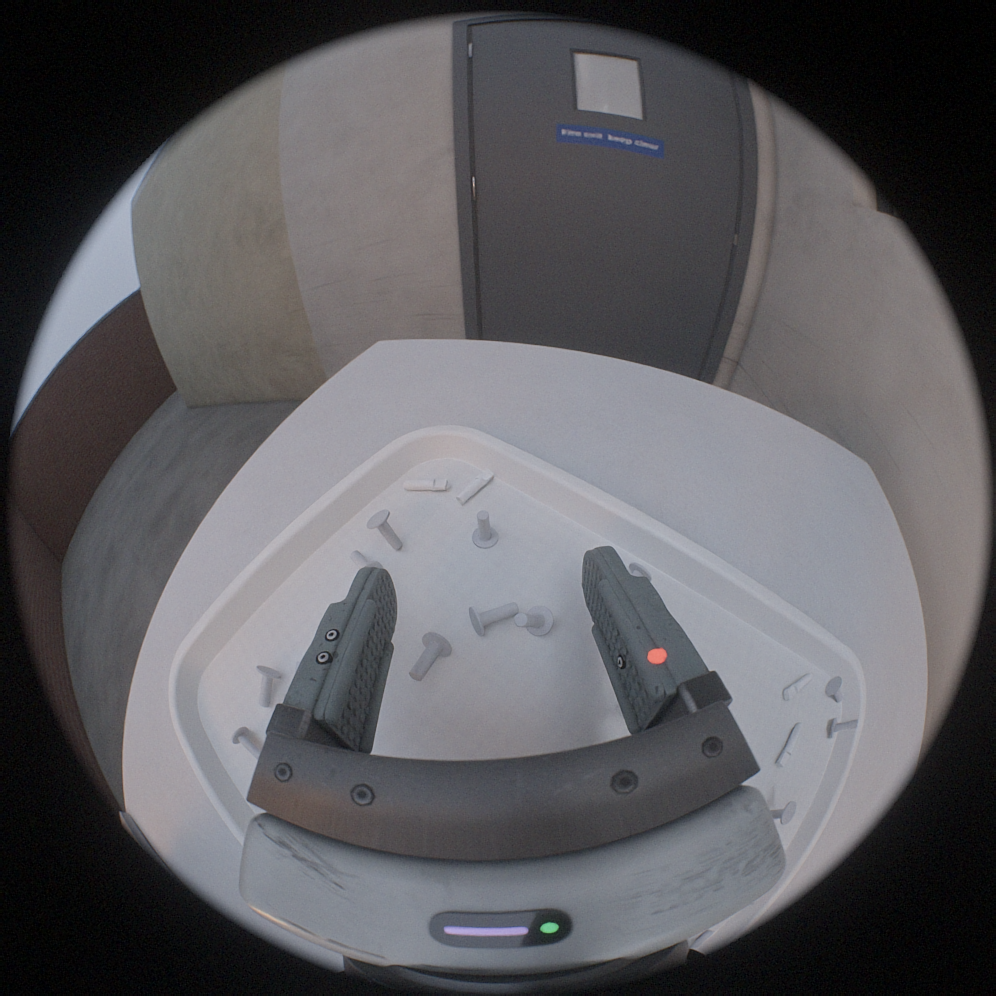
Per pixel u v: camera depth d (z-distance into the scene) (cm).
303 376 151.7
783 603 11.5
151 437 189.0
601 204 60.9
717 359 90.0
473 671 12.7
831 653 8.9
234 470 128.9
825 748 5.6
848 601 11.9
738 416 26.6
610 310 92.9
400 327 118.4
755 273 56.7
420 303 107.5
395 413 25.9
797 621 10.7
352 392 29.2
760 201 31.9
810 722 7.5
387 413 26.0
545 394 27.2
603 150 42.3
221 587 14.8
